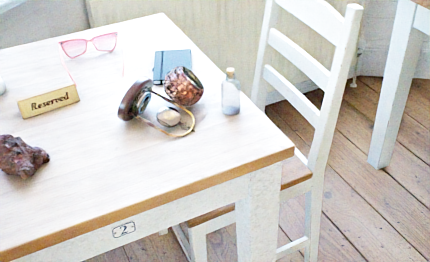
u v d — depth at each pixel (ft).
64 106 3.571
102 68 3.985
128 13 5.585
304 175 4.342
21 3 4.963
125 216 2.808
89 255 2.956
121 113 3.235
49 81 3.849
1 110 3.553
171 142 3.210
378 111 6.142
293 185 4.323
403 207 6.018
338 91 3.964
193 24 6.044
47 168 3.042
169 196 2.883
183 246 4.726
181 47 4.228
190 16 5.966
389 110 5.952
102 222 2.753
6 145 2.874
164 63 3.928
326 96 4.046
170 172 2.983
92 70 3.964
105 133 3.305
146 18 4.705
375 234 5.700
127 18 5.612
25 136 3.303
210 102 3.560
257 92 5.102
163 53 4.053
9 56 4.186
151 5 5.680
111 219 2.772
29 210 2.766
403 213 5.941
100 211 2.745
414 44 5.437
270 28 4.730
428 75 8.243
